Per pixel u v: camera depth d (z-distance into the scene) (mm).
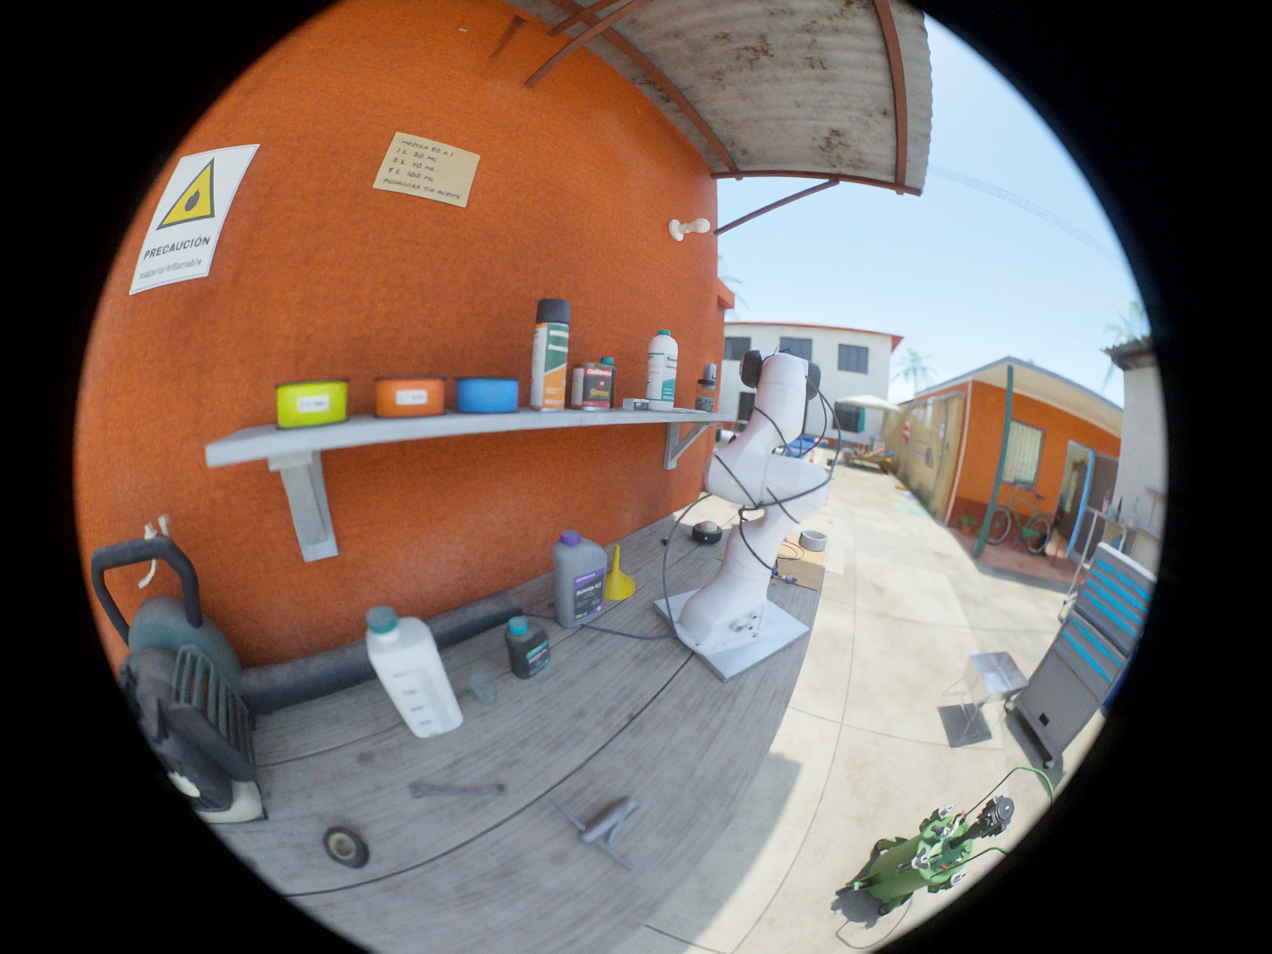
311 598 357
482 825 187
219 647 131
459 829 170
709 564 936
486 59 251
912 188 551
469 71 253
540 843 180
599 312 800
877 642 1422
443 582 593
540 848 173
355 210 283
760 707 413
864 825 366
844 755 746
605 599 739
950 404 3541
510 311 598
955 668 945
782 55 267
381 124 217
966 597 1584
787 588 793
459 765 270
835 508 4200
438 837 147
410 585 530
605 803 253
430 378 369
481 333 562
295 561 334
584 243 696
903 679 1057
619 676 499
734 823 572
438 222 413
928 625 1427
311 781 124
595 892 116
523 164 486
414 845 120
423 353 480
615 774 301
